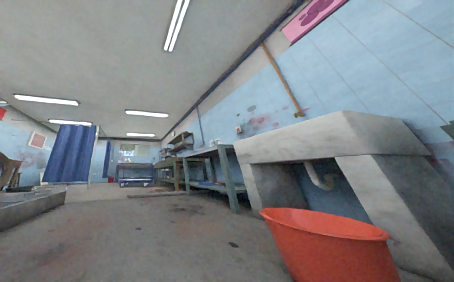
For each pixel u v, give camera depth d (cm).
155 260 50.9
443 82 61.2
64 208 130.1
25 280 42.3
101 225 86.1
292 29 121.8
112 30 145.9
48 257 53.8
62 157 296.5
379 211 49.2
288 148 78.7
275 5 126.1
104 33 148.9
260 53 152.4
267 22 140.4
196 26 143.2
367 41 82.1
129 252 56.3
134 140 597.6
